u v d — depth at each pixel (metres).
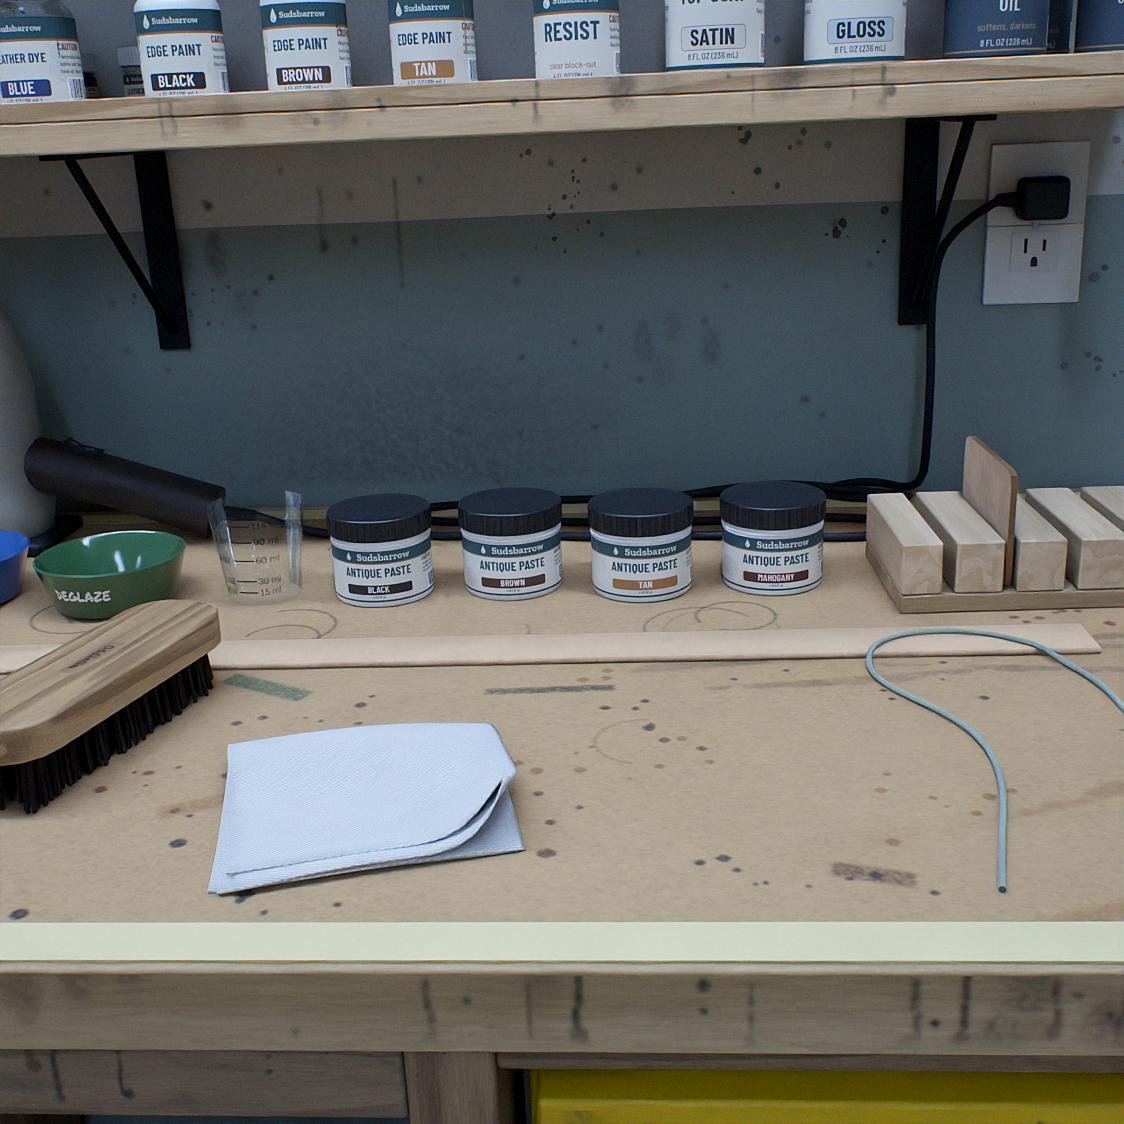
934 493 0.880
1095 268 0.988
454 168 0.993
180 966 0.494
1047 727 0.647
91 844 0.579
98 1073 0.554
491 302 1.023
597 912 0.514
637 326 1.023
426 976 0.487
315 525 1.024
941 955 0.479
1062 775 0.601
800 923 0.501
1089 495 0.865
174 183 1.009
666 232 0.999
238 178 1.005
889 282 1.000
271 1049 0.502
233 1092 0.553
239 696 0.723
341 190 1.003
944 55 0.817
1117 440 1.028
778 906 0.513
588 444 1.055
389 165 0.995
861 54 0.791
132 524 1.048
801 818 0.575
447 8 0.804
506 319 1.027
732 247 0.999
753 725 0.663
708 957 0.483
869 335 1.014
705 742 0.647
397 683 0.731
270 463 1.076
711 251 1.001
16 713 0.605
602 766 0.628
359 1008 0.493
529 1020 0.490
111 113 0.802
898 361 1.019
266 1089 0.551
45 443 0.981
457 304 1.026
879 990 0.477
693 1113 0.565
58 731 0.606
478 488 1.072
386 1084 0.547
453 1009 0.491
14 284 1.042
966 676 0.708
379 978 0.488
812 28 0.804
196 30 0.820
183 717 0.700
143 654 0.667
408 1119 1.280
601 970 0.482
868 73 0.769
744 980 0.479
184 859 0.564
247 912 0.524
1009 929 0.492
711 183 0.985
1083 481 1.040
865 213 0.986
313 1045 0.500
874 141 0.969
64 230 1.026
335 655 0.763
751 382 1.031
